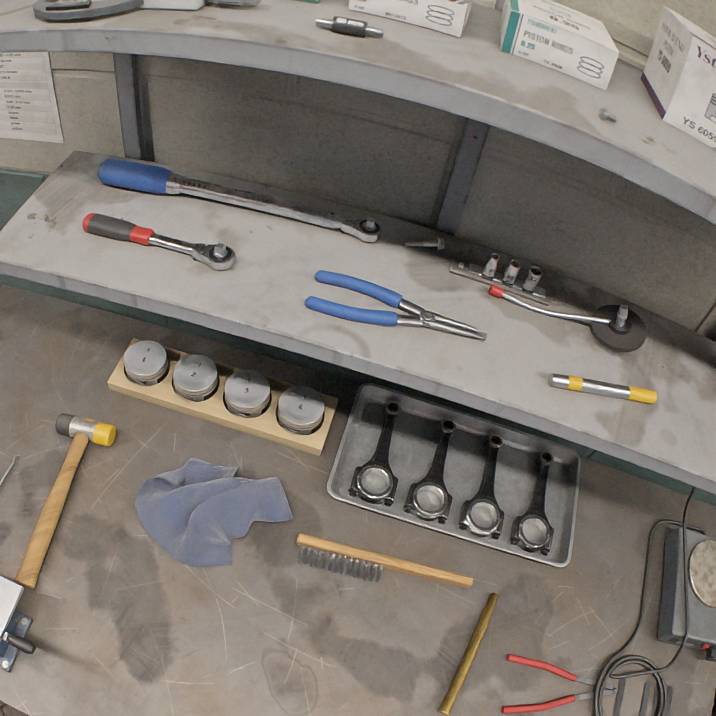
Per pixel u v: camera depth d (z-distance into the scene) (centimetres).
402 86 36.6
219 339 111.1
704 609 81.4
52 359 106.2
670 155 34.5
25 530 90.1
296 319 65.1
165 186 72.4
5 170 89.2
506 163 63.4
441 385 62.3
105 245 69.8
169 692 79.6
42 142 81.8
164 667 81.3
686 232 59.7
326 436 100.0
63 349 107.4
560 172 61.3
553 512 95.7
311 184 76.0
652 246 63.7
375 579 89.4
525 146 60.4
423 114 61.9
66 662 80.5
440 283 69.2
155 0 39.2
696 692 79.4
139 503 91.1
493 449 99.3
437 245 71.1
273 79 63.9
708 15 33.5
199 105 70.0
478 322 66.5
